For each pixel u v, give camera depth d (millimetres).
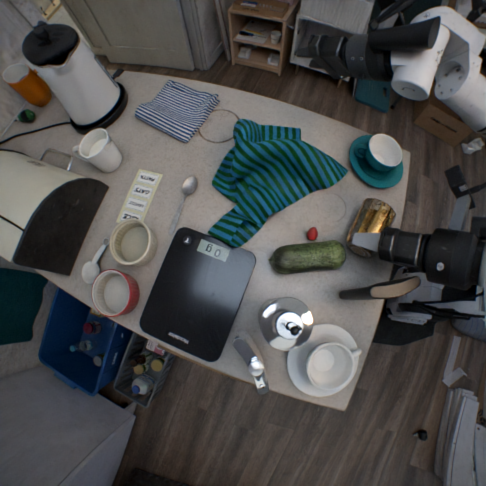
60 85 413
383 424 1191
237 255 480
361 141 542
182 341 445
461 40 272
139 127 569
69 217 436
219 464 1151
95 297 441
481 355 1260
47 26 382
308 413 1225
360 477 1115
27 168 417
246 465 1151
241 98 585
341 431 1193
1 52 531
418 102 1611
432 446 1144
